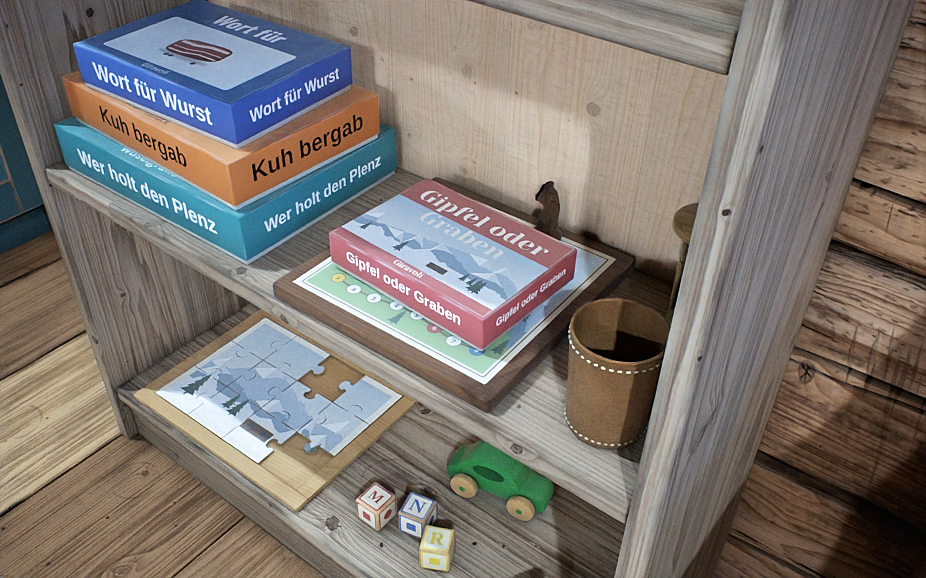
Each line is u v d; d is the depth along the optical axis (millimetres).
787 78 399
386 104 925
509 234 766
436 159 918
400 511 966
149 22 883
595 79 745
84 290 1055
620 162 771
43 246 1580
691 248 455
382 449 1081
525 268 727
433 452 1078
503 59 796
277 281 770
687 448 562
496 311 683
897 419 748
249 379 1164
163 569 1055
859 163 655
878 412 756
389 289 741
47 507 1125
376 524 976
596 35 433
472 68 825
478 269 724
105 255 1059
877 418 759
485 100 834
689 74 688
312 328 752
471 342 697
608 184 791
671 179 746
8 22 853
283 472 1045
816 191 561
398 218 783
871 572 843
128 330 1136
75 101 890
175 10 911
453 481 1013
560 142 802
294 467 1052
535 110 802
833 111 505
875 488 799
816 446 814
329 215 880
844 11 433
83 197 919
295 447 1077
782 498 868
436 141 904
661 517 586
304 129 805
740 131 405
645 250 802
